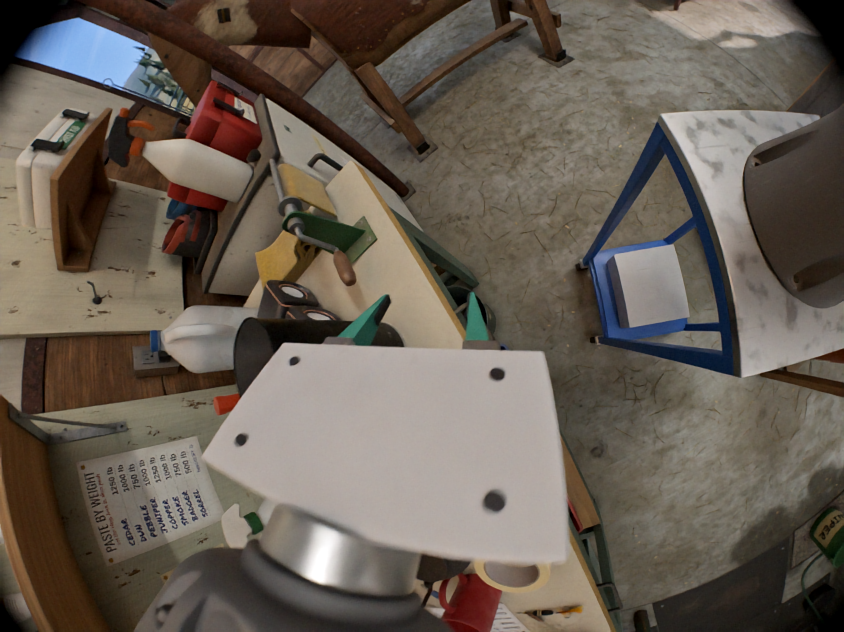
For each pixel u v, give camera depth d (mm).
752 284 135
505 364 92
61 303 194
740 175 121
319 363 108
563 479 56
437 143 1245
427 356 102
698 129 138
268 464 70
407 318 339
